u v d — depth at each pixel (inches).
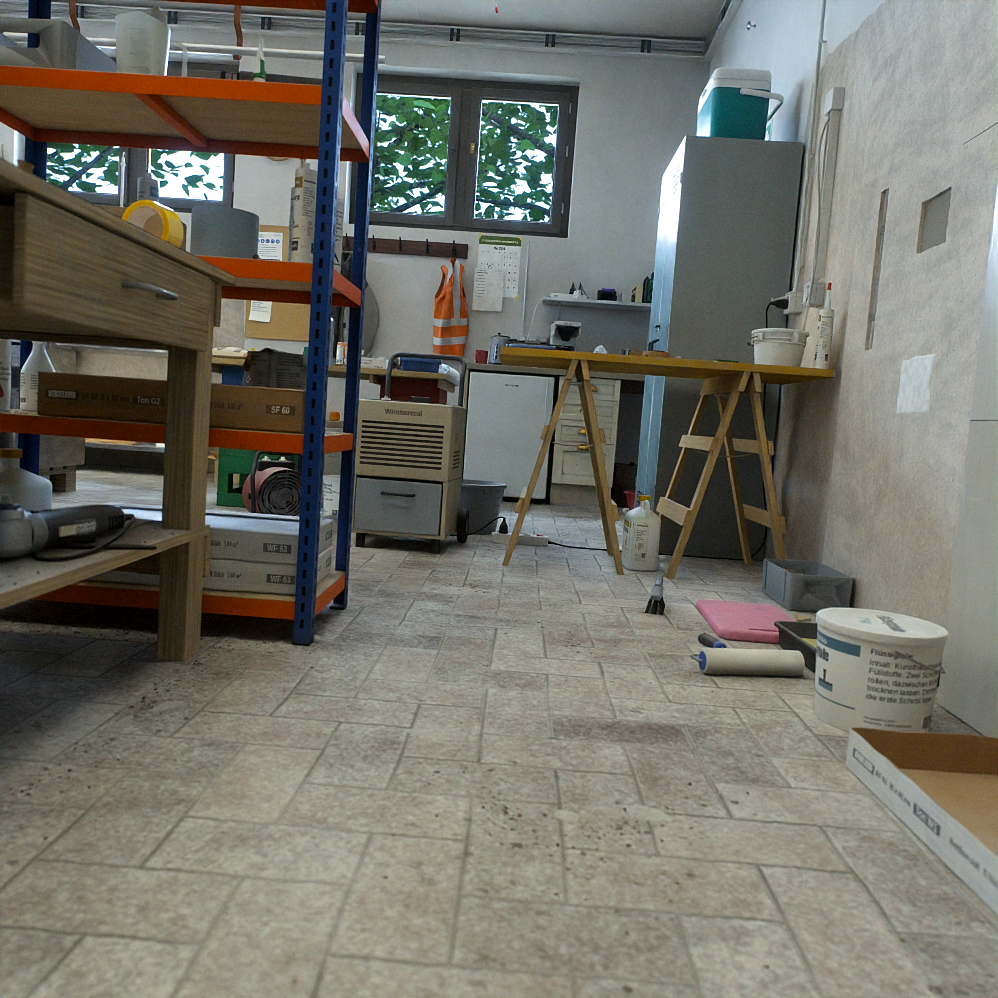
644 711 63.01
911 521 90.92
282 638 75.58
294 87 70.04
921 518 88.73
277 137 83.54
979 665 63.83
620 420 235.55
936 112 92.10
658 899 37.85
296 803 44.51
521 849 41.40
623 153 229.68
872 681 60.28
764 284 141.15
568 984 31.67
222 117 78.79
